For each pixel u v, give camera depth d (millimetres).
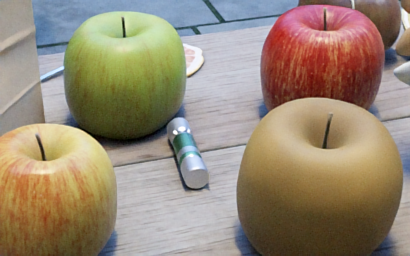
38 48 2430
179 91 475
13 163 351
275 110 377
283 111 374
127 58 447
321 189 345
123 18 462
